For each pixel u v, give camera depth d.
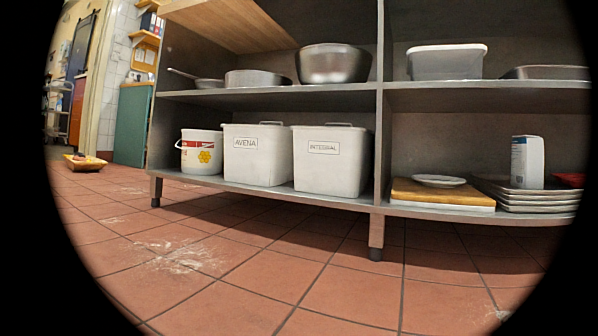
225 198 1.251
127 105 2.109
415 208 0.629
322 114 1.298
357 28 1.080
